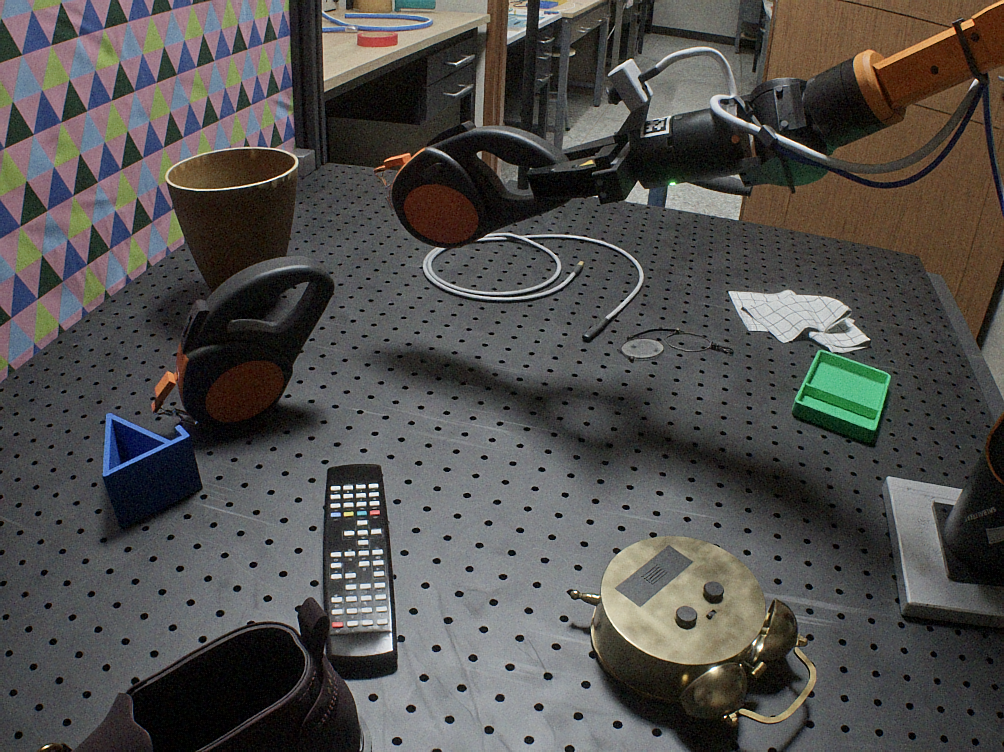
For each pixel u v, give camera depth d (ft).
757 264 3.338
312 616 1.070
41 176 2.343
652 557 1.650
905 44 6.271
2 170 2.155
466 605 1.707
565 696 1.508
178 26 2.870
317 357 2.547
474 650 1.601
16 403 2.237
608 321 2.833
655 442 2.239
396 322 2.762
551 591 1.752
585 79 16.013
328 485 1.922
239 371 2.107
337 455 2.131
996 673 1.498
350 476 1.956
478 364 2.553
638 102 1.933
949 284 7.182
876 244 7.367
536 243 3.345
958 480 2.109
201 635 1.578
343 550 1.739
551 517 1.962
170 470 1.878
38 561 1.698
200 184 2.788
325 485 2.024
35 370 2.401
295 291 2.933
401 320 2.775
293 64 3.841
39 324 2.482
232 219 2.501
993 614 1.594
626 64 1.927
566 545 1.880
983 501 1.648
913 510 1.921
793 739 1.403
